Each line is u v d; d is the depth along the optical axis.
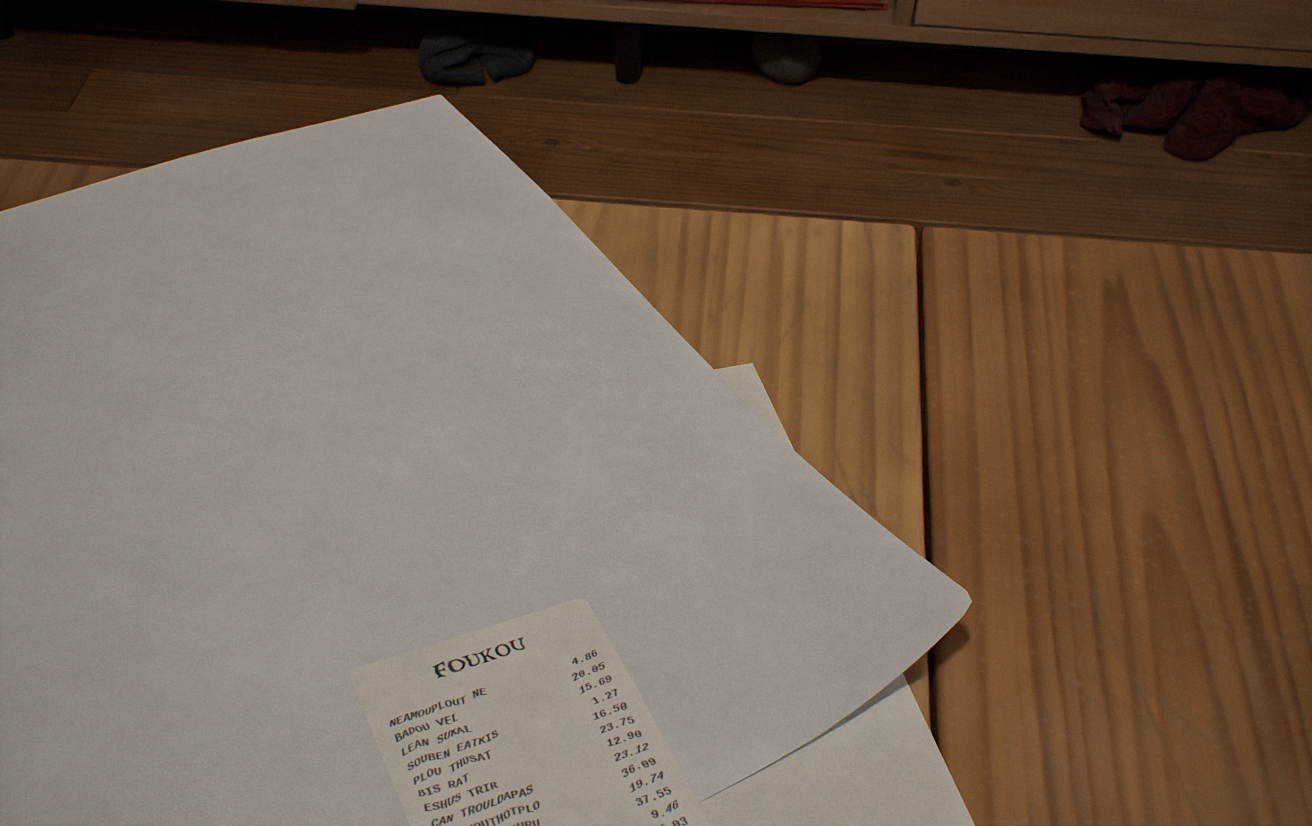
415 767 0.368
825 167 1.797
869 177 1.787
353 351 0.467
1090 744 0.380
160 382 0.456
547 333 0.474
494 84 1.895
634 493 0.430
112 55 1.918
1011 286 0.494
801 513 0.424
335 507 0.424
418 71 1.910
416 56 1.932
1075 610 0.408
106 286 0.484
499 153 0.538
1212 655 0.399
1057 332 0.480
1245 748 0.380
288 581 0.407
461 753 0.371
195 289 0.484
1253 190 1.786
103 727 0.375
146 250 0.496
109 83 1.878
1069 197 1.770
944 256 0.503
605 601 0.404
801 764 0.373
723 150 1.815
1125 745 0.380
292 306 0.480
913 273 0.499
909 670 0.394
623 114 1.859
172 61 1.912
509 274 0.492
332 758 0.370
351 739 0.373
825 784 0.369
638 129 1.839
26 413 0.446
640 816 0.361
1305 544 0.425
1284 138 1.855
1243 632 0.404
